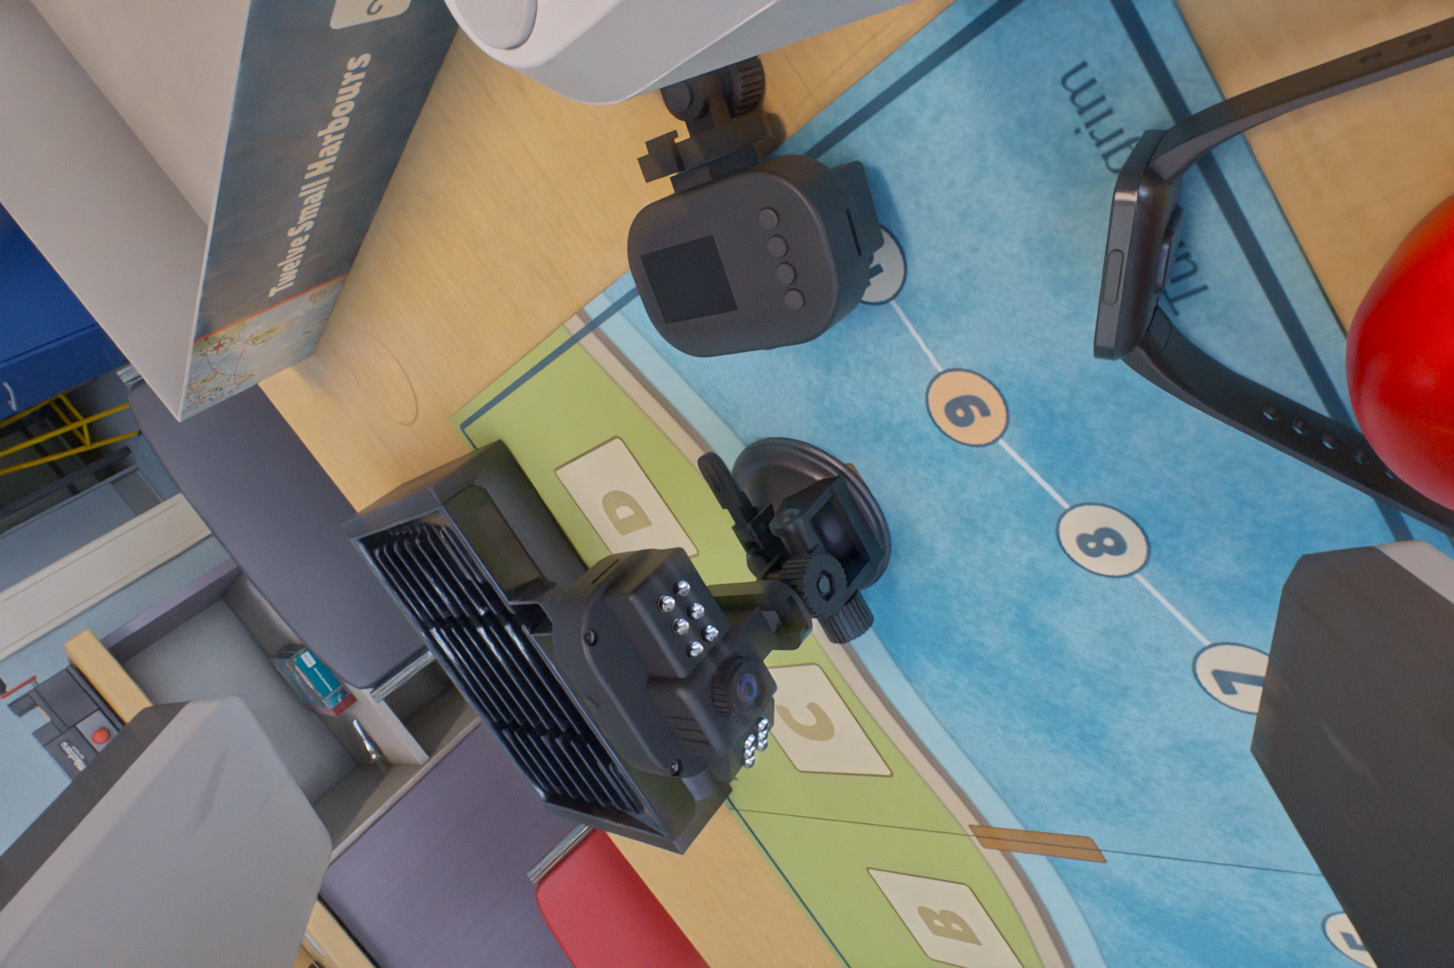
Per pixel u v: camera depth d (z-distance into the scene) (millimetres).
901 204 232
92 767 60
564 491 424
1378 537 202
